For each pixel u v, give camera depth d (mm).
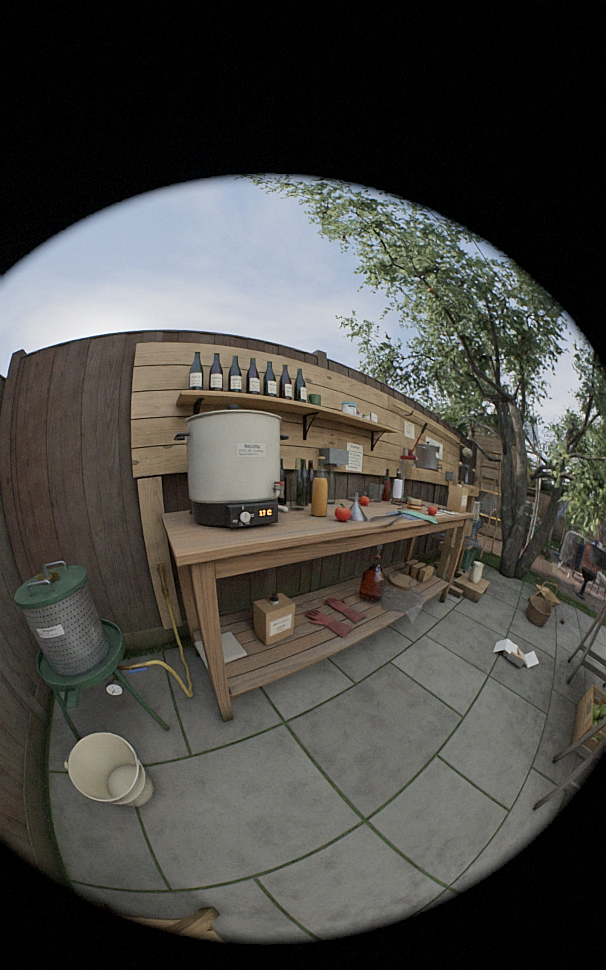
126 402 860
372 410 1471
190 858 289
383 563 2216
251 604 1616
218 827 440
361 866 233
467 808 295
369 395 1412
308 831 427
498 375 1285
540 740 349
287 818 488
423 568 1740
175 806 498
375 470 1677
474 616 1538
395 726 827
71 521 924
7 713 400
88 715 804
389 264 962
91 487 931
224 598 1500
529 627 1209
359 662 1268
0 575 653
